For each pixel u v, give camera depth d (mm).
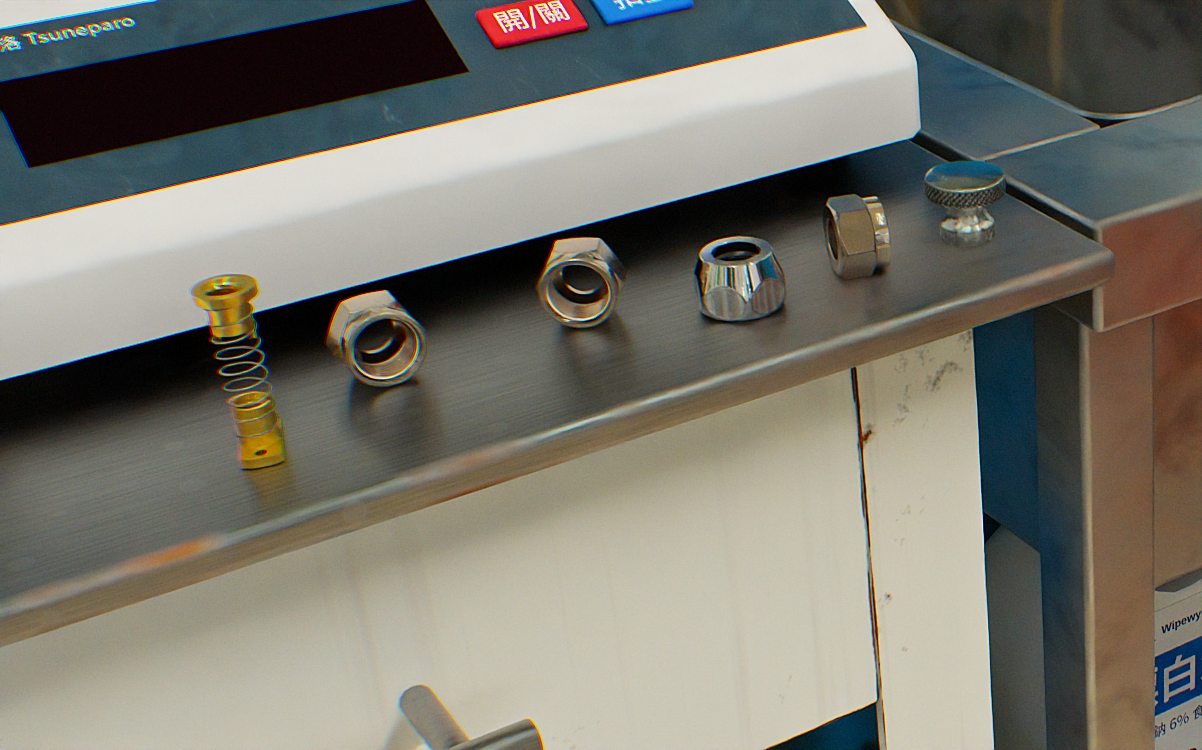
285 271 584
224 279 522
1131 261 677
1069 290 638
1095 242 650
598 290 608
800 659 670
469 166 606
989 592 1349
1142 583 762
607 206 637
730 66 658
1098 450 721
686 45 658
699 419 610
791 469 638
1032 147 723
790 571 653
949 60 800
